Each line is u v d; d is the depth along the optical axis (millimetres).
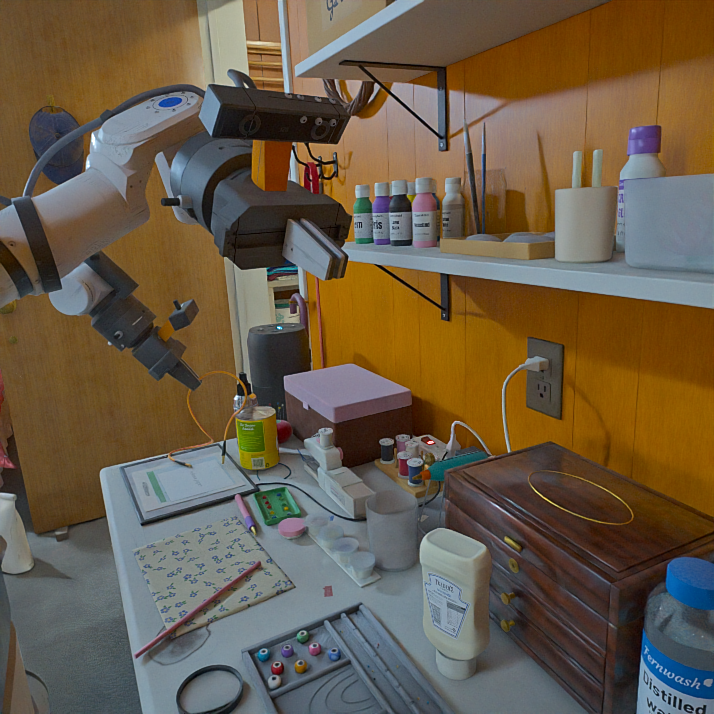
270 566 792
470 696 569
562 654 557
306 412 1157
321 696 572
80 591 1949
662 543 531
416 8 664
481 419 1027
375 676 593
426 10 673
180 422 2479
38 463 2253
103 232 523
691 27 601
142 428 2410
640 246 615
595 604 504
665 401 696
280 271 2637
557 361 835
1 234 467
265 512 930
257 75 2761
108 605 1871
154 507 955
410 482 974
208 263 2402
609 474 666
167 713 568
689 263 517
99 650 1678
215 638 665
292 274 2675
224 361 2515
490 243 662
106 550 2182
